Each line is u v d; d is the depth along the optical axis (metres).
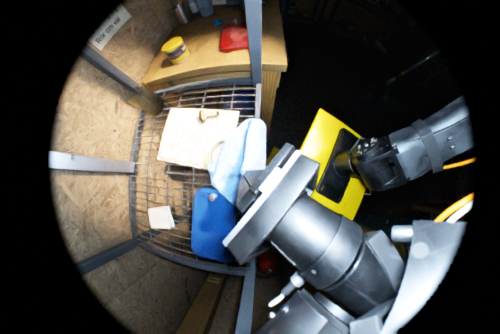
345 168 0.201
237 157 0.257
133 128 0.300
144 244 0.270
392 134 0.109
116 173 0.240
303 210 0.074
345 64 1.317
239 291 0.686
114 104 0.203
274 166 0.088
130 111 0.273
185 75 0.298
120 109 0.231
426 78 1.074
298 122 1.200
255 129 0.266
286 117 1.205
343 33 1.141
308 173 0.079
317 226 0.064
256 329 0.367
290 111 1.213
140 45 0.212
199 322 0.291
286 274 0.726
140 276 0.238
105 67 0.120
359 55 1.362
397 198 1.108
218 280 0.641
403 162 0.087
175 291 0.391
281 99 1.228
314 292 0.357
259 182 0.086
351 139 0.248
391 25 0.581
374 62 1.362
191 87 0.326
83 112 0.108
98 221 0.153
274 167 0.087
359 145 0.157
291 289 0.065
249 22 0.138
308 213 0.072
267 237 0.075
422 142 0.065
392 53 1.091
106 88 0.159
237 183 0.282
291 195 0.076
